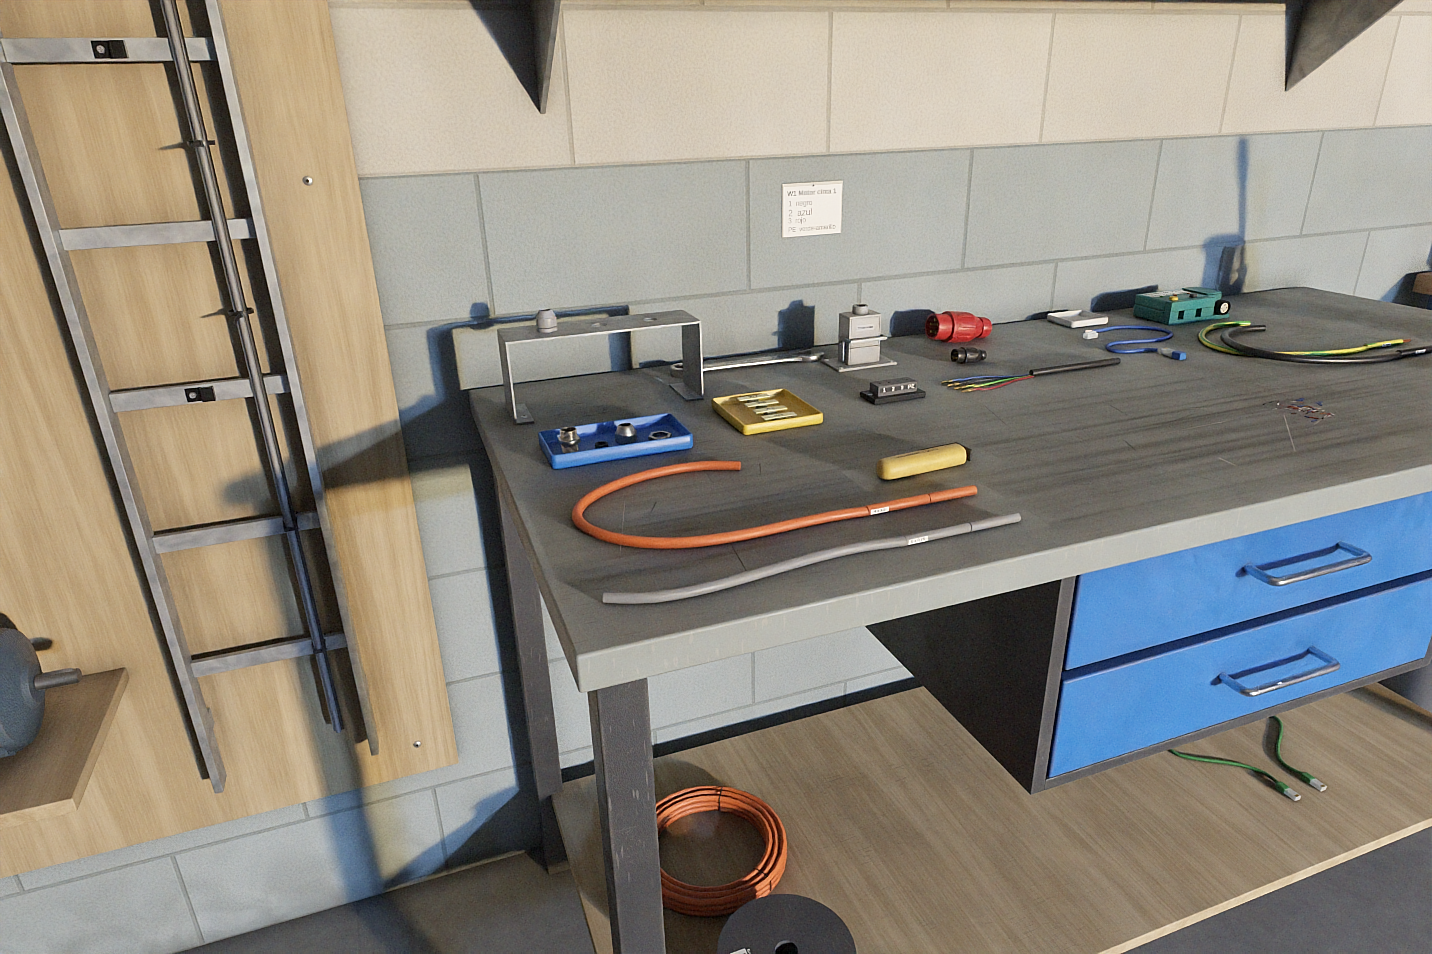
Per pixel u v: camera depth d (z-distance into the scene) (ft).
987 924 4.232
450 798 5.148
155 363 3.777
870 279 4.901
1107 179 5.214
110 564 3.998
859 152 4.613
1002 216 5.053
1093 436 3.524
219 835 4.722
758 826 4.778
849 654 5.837
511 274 4.218
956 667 3.541
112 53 3.250
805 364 4.570
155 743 4.363
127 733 4.297
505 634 4.893
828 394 4.101
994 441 3.499
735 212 4.495
